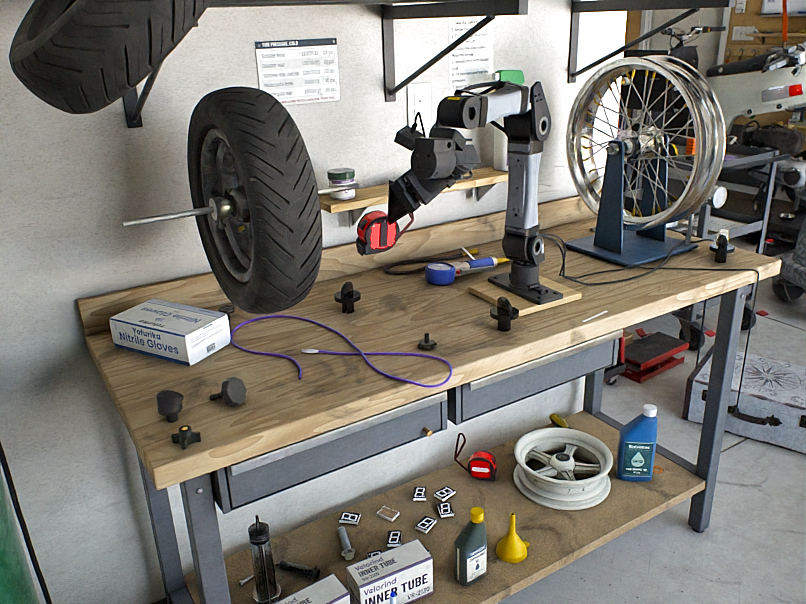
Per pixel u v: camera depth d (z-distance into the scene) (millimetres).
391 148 1796
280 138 1138
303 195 1142
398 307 1597
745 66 4753
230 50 1511
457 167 1288
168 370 1343
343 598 1550
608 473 2106
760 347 3289
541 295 1568
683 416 2724
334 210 1609
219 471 1140
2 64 1301
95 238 1480
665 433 2650
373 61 1696
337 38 1631
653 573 1994
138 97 1442
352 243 1797
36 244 1423
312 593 1559
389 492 2057
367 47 1677
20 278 1426
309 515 2016
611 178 1815
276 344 1435
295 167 1137
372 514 1968
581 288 1668
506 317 1425
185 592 1721
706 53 6574
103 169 1448
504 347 1386
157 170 1505
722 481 2370
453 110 1267
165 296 1572
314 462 1238
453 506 1989
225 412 1190
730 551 2064
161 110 1473
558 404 2464
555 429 2172
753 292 3406
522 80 1836
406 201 1340
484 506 1984
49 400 1530
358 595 1590
